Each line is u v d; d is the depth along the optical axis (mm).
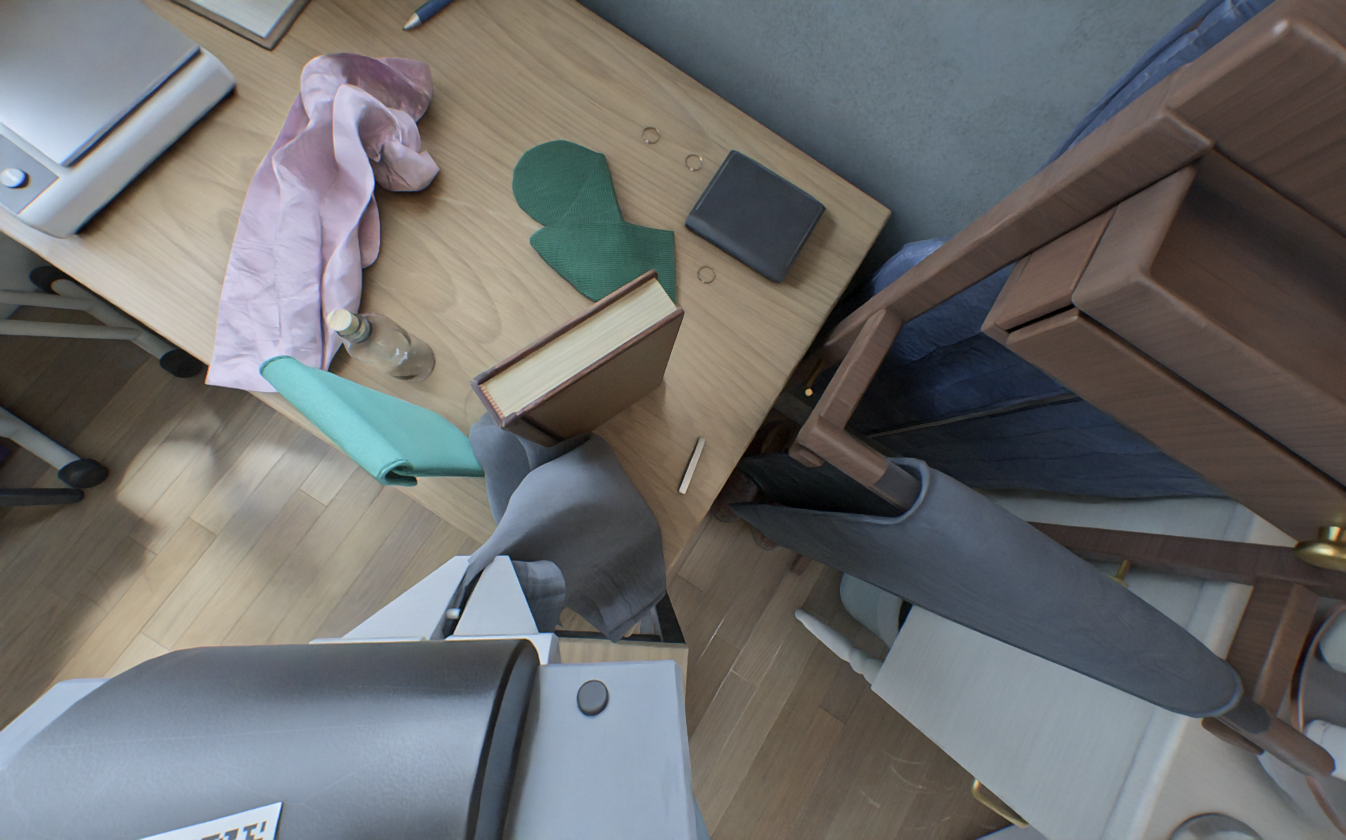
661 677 85
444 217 396
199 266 371
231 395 1054
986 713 538
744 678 1081
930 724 595
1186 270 182
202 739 55
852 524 364
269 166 366
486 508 368
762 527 735
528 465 338
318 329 343
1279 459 190
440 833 51
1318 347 183
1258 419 180
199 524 1013
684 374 398
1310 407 164
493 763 59
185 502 1016
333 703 60
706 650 1081
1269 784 380
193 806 51
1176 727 382
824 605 1121
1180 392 189
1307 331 183
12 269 993
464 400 378
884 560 390
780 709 1080
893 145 408
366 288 382
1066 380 220
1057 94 311
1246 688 328
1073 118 317
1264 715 291
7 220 362
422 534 1054
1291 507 209
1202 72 150
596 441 303
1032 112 328
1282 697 322
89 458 1009
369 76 380
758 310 412
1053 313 206
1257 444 190
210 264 372
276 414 1057
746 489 1021
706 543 1113
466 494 368
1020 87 319
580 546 237
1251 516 418
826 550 506
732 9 385
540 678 84
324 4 411
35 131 333
